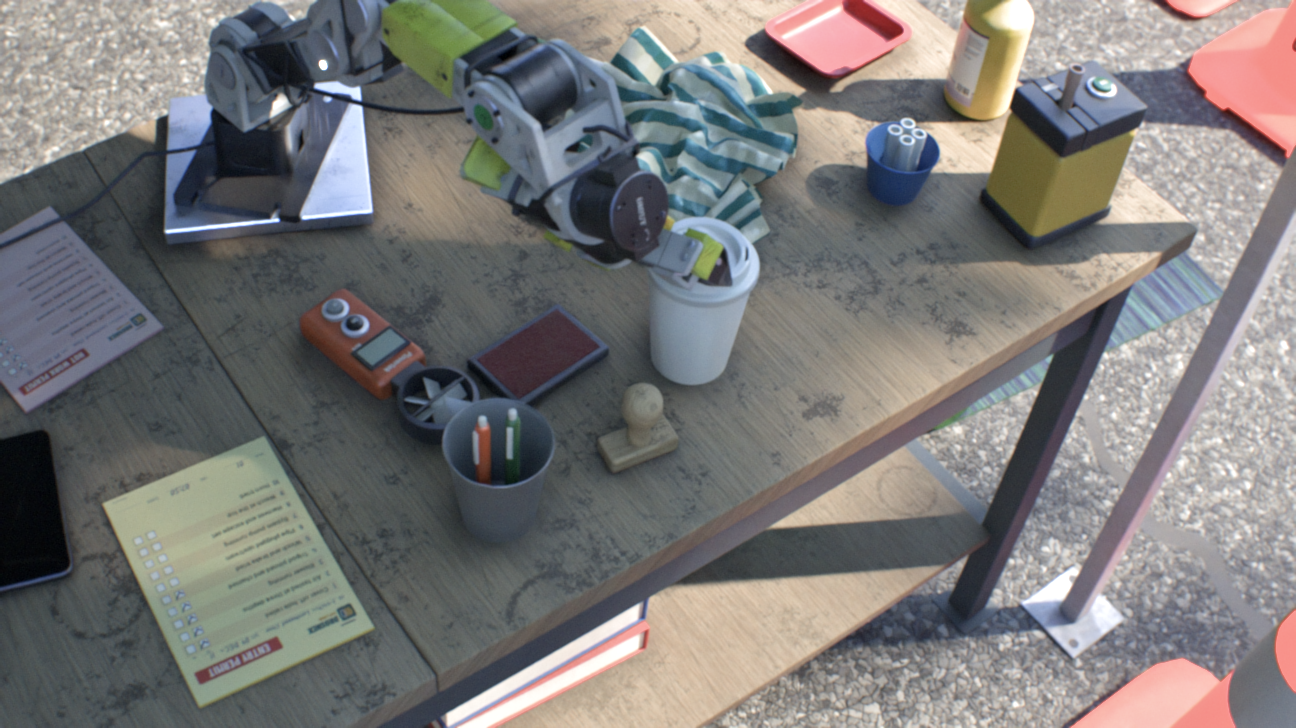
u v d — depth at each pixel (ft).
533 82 3.485
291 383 4.270
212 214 4.601
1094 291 4.729
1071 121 4.501
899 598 6.139
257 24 4.350
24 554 3.795
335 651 3.728
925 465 6.630
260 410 4.200
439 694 4.092
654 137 4.895
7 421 4.105
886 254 4.765
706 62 5.114
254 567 3.856
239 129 4.560
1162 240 4.908
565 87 3.537
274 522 3.951
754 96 5.147
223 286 4.491
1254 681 5.016
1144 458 5.939
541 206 3.625
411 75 5.177
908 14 5.608
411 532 3.976
